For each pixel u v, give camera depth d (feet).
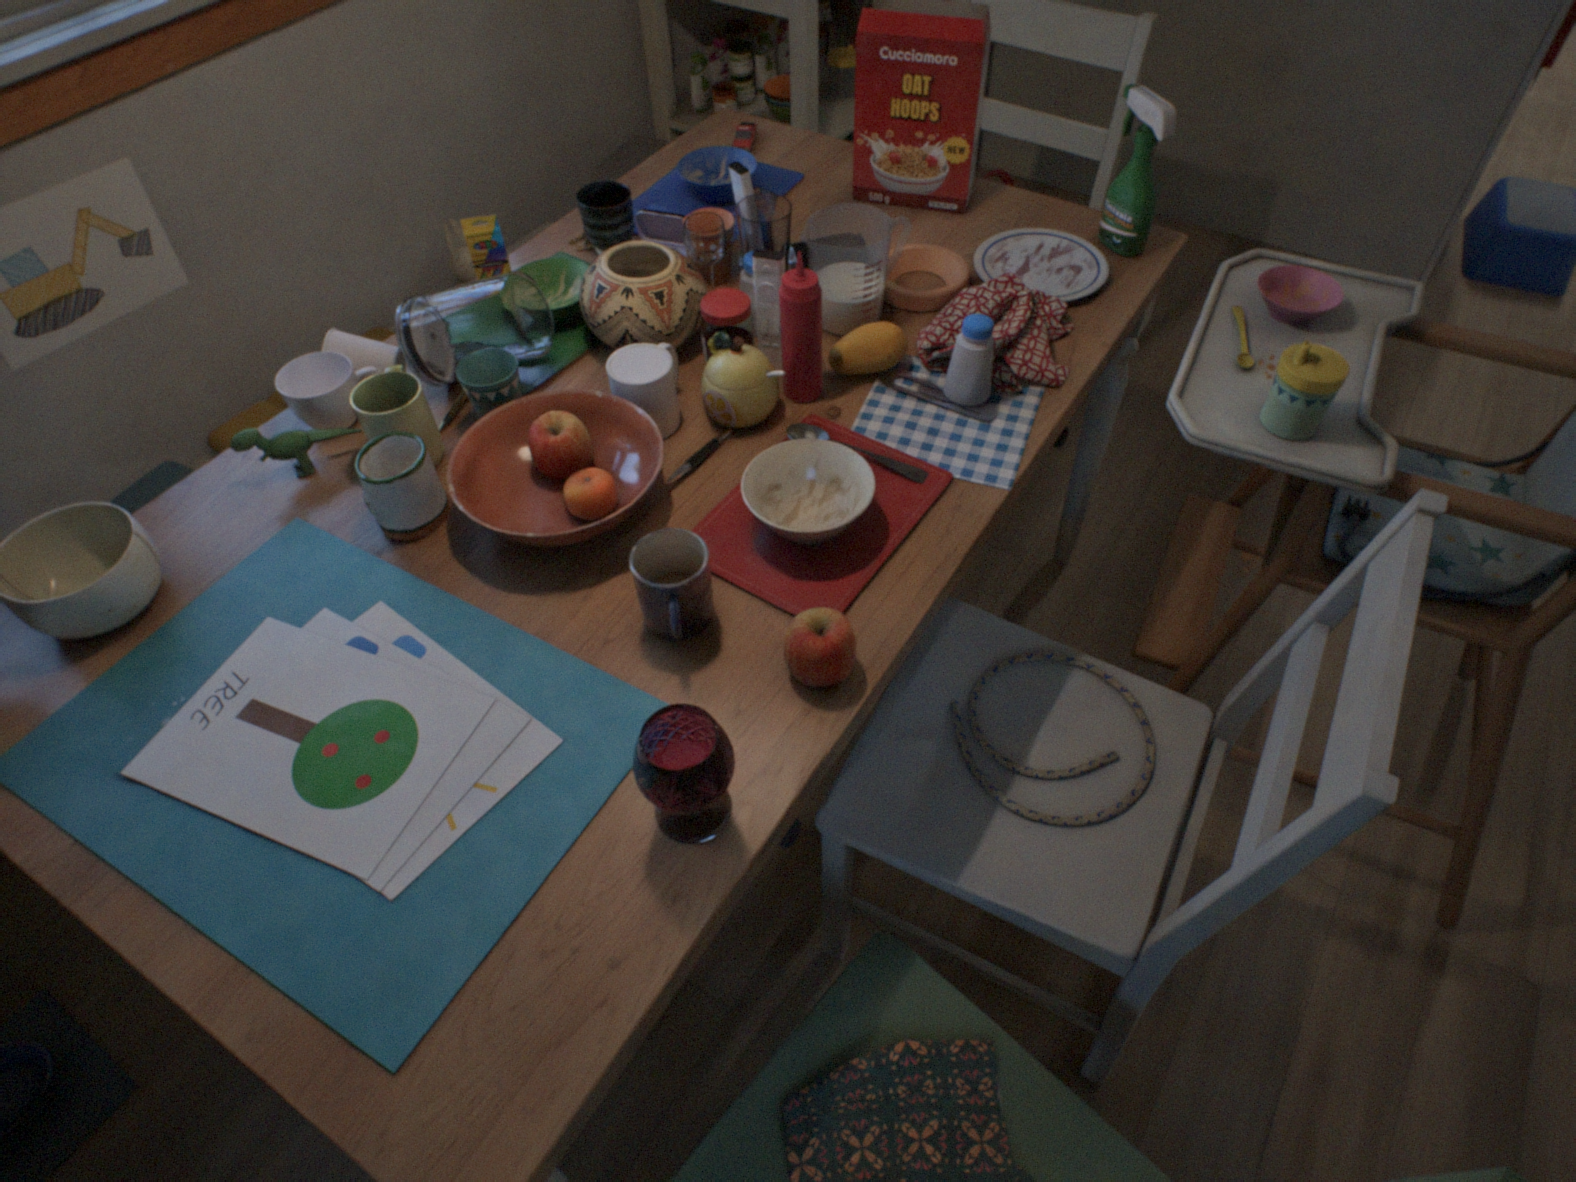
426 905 2.917
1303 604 6.713
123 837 3.078
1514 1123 4.688
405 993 2.755
